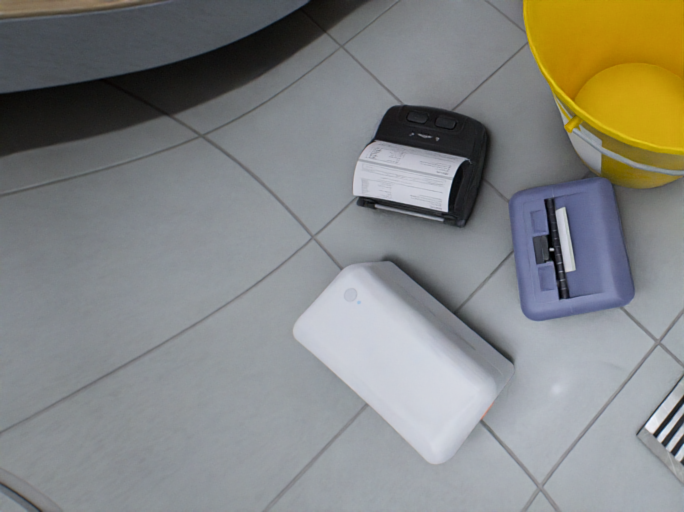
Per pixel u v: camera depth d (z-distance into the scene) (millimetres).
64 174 481
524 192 423
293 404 414
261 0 455
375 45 534
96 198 474
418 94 513
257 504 398
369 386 339
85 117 498
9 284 453
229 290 445
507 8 551
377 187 413
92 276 453
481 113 506
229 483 403
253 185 478
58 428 422
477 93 514
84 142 490
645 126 500
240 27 459
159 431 416
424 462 398
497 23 544
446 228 465
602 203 415
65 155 486
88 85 508
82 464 415
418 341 350
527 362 425
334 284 365
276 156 489
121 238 462
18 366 435
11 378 433
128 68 447
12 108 498
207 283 448
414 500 391
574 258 408
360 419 409
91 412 423
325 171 484
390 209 445
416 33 539
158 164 484
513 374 421
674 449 400
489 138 497
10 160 484
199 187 477
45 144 489
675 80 518
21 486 416
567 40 409
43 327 443
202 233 462
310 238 460
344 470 399
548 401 414
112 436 418
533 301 391
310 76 520
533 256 403
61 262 457
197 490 404
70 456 417
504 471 396
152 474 409
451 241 460
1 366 436
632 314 439
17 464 418
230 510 399
